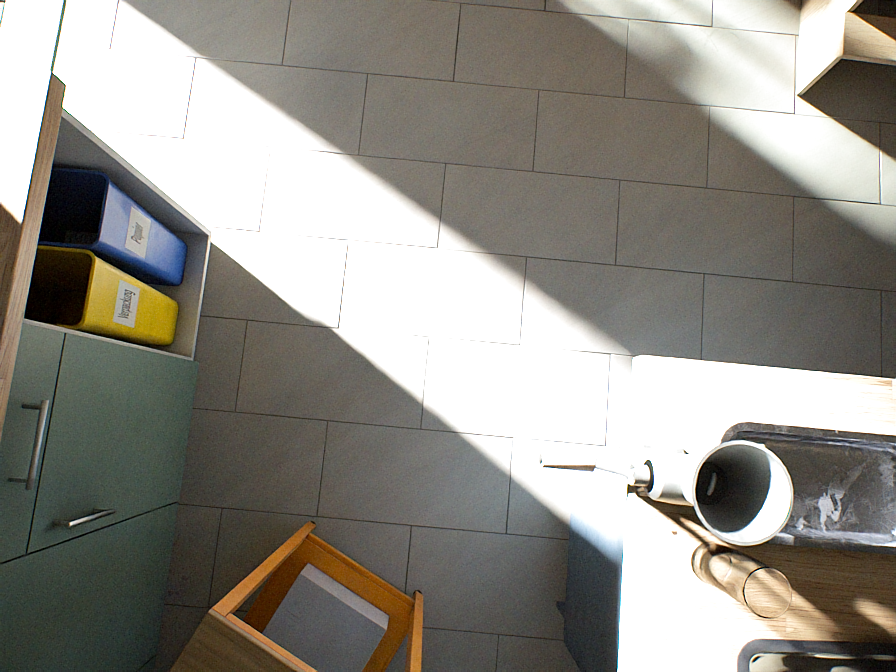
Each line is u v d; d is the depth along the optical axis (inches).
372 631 56.66
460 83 74.59
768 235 72.66
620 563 47.09
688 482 25.74
